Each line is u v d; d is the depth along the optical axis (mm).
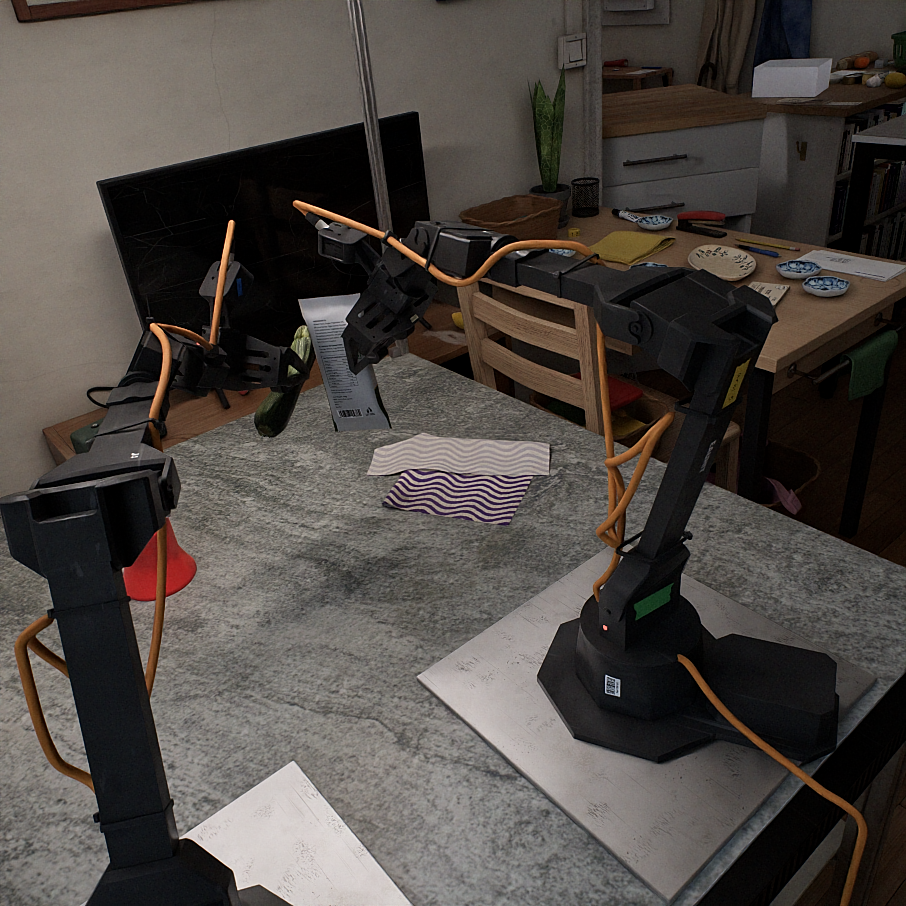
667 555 767
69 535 517
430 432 1405
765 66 3169
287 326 1809
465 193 2215
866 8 3717
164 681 955
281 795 795
